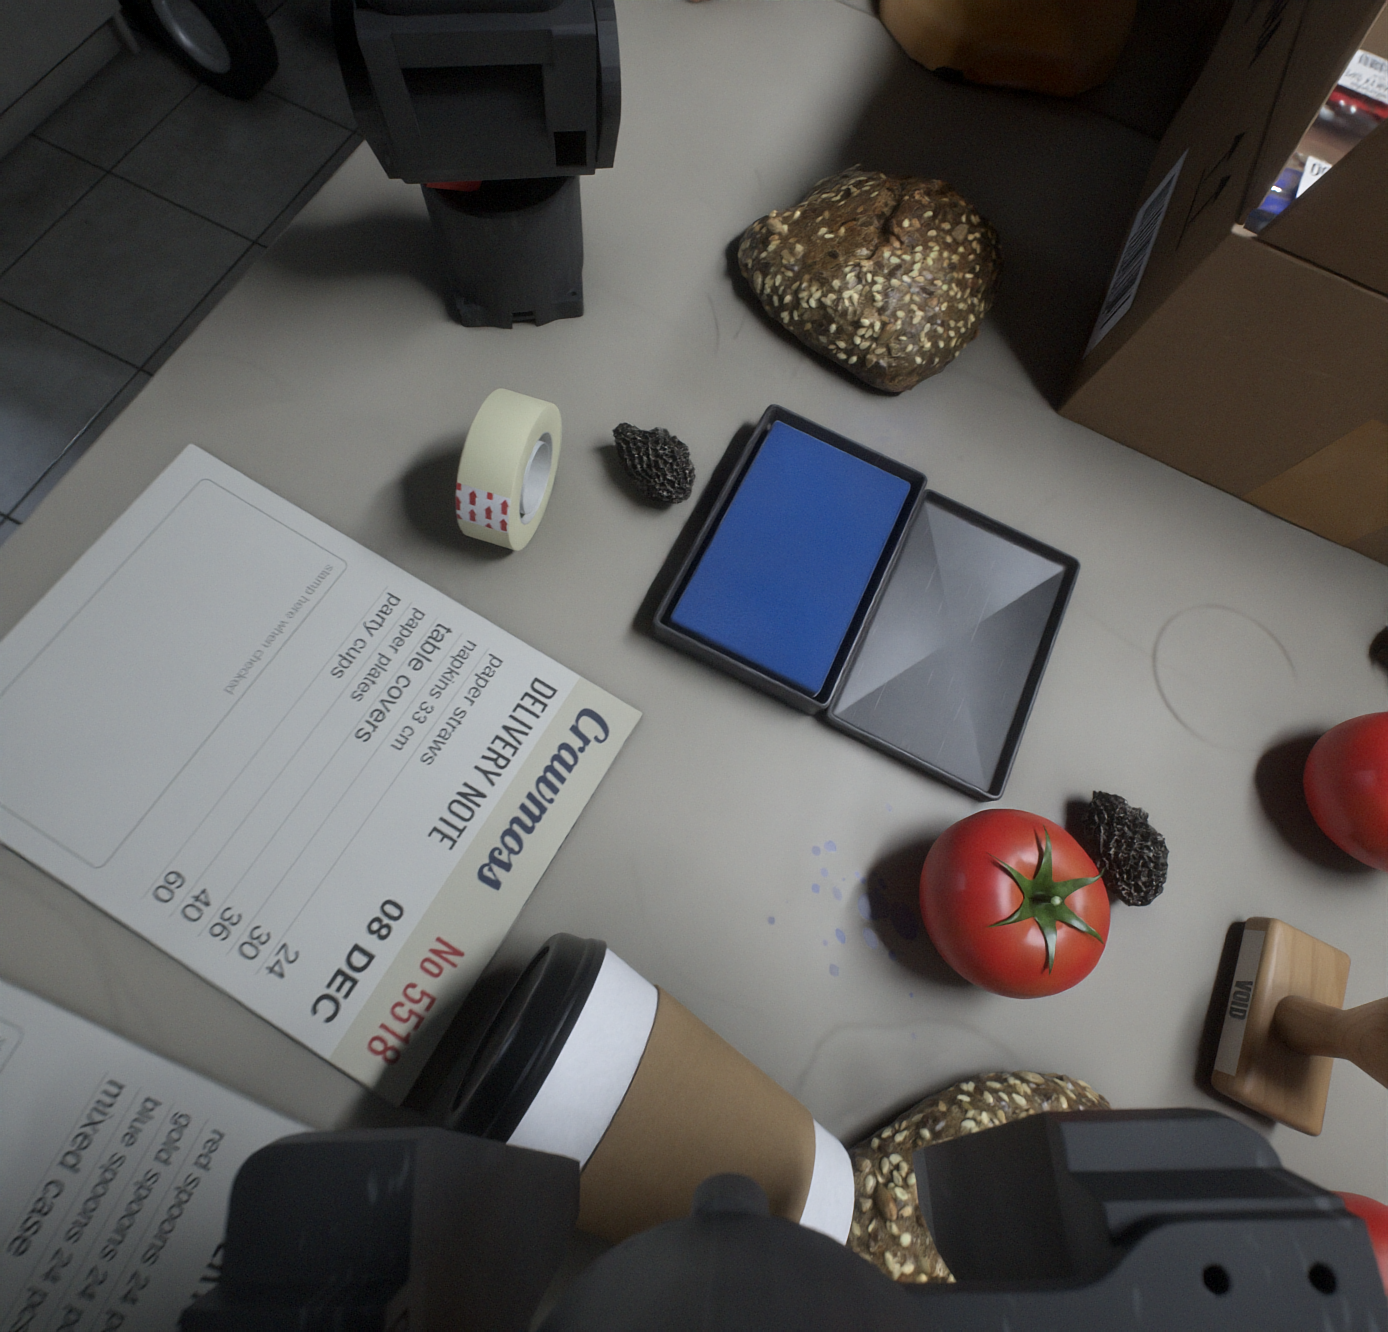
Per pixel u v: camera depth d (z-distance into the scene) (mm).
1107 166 382
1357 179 208
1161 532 319
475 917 248
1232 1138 103
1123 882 256
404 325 318
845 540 289
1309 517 318
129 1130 222
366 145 346
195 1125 224
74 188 1400
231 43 1354
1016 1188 119
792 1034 248
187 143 1454
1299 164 388
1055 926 222
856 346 310
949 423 326
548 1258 149
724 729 277
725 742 276
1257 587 315
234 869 246
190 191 1420
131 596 270
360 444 300
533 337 322
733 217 351
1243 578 315
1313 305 245
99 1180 218
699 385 321
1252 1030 245
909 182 321
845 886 264
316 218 331
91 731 255
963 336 319
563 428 310
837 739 280
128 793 250
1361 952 272
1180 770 287
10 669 259
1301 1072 242
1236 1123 103
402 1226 108
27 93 1396
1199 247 257
